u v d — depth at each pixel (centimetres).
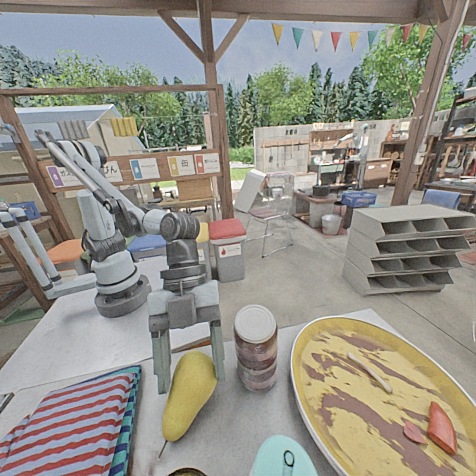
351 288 157.2
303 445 21.6
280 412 24.4
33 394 28.7
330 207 269.7
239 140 4822.1
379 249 146.2
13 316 154.9
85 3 164.4
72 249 145.3
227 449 21.7
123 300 53.2
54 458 19.9
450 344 108.4
